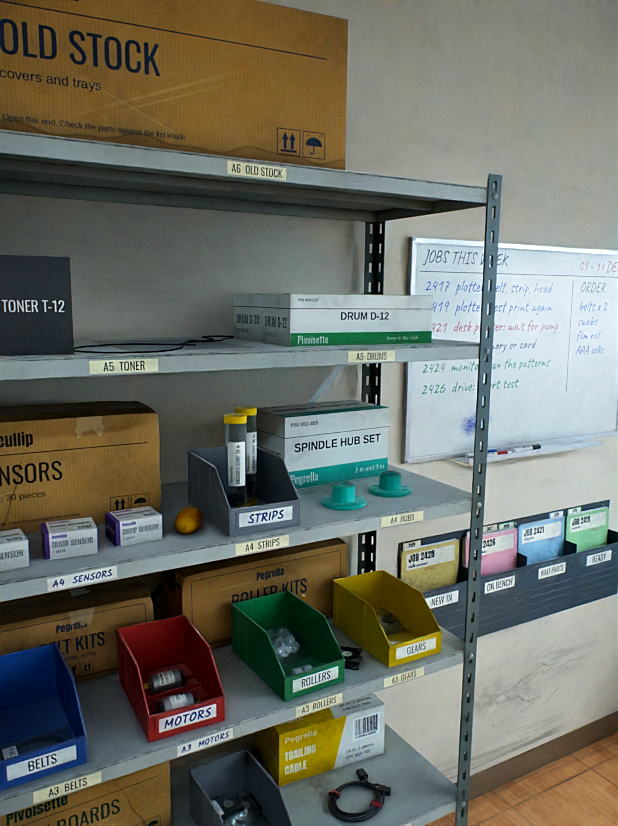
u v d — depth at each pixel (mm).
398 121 1848
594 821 2295
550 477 2359
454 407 2078
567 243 2236
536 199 2139
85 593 1497
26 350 1057
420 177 1910
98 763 1195
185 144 1142
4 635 1355
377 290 1839
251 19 1158
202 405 1686
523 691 2453
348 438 1650
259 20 1165
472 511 1539
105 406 1413
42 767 1154
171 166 1099
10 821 1354
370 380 1885
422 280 1948
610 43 2201
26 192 1390
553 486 2374
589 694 2653
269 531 1304
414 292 1935
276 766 1696
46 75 1038
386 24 1787
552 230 2193
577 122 2179
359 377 1906
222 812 1541
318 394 1811
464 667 1599
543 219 2167
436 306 1987
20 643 1373
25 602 1450
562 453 2372
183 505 1460
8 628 1357
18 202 1419
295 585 1678
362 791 1678
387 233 1883
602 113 2229
